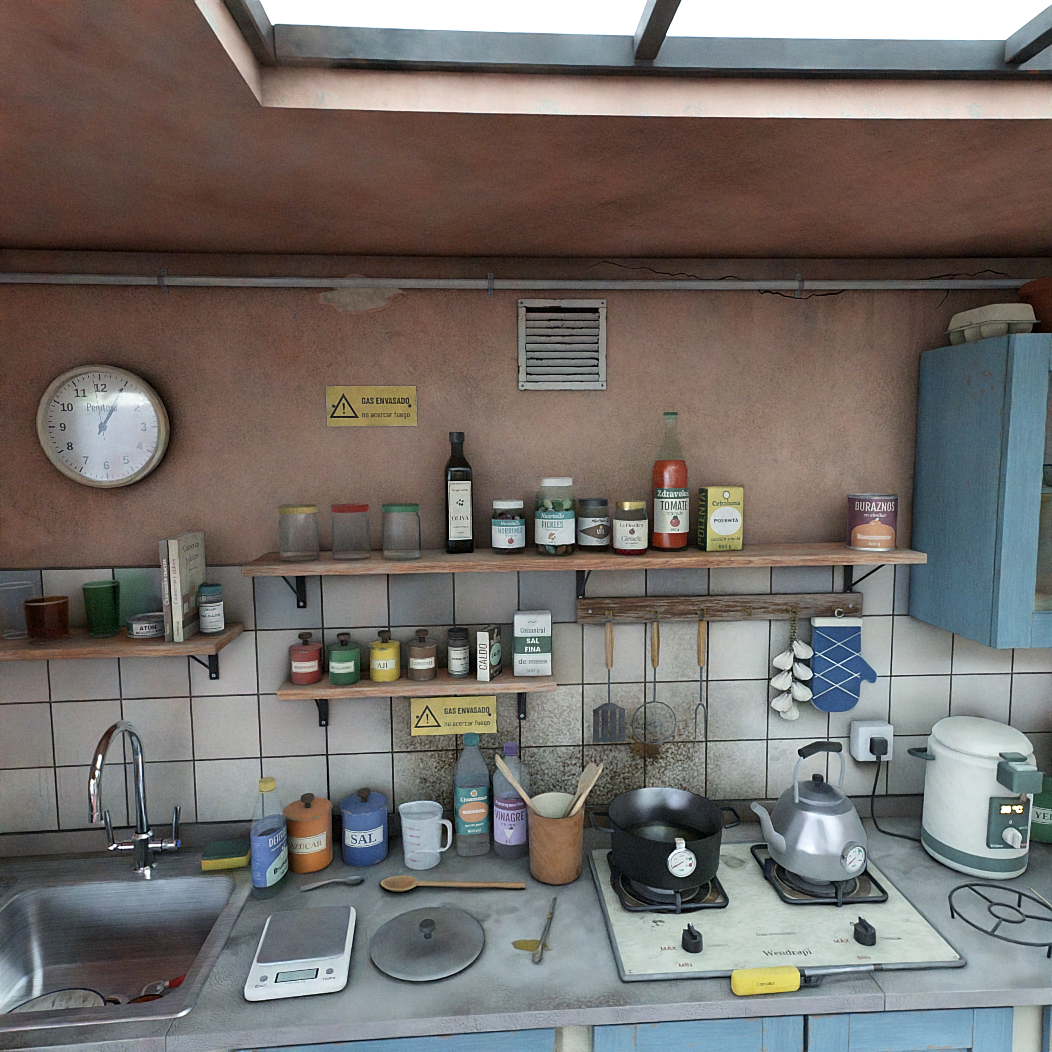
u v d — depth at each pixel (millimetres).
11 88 911
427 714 1806
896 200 1348
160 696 1762
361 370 1723
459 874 1664
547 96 973
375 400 1730
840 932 1454
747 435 1799
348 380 1723
